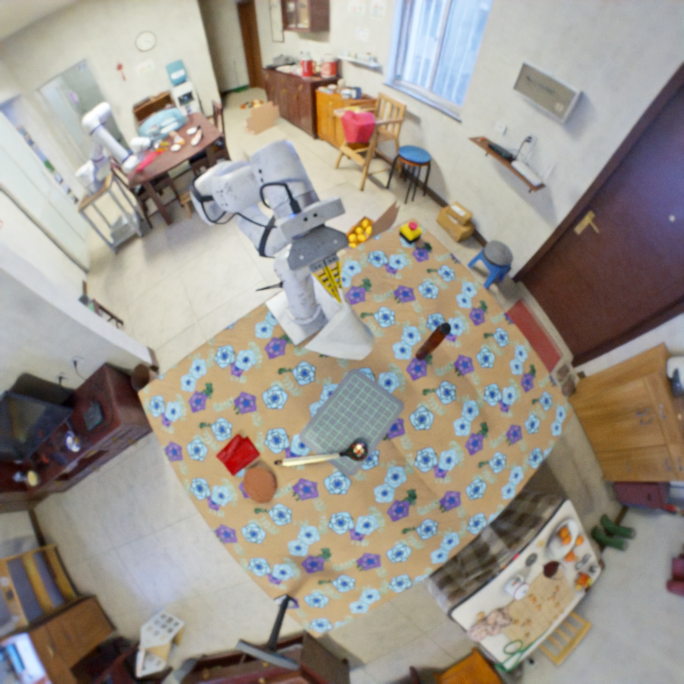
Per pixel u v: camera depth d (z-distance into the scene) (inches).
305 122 101.56
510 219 69.18
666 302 31.15
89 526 47.19
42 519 42.69
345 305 18.32
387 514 29.63
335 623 22.72
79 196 92.49
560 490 56.66
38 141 48.34
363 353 24.93
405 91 65.71
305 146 106.34
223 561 50.59
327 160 101.70
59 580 31.81
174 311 75.56
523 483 30.26
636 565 26.11
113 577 41.20
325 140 108.61
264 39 89.96
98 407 44.83
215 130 66.87
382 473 31.64
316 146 106.31
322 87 79.86
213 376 35.49
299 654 30.58
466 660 32.34
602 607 24.30
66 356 39.01
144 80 72.97
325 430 33.41
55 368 37.85
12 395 23.94
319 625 22.49
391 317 39.05
